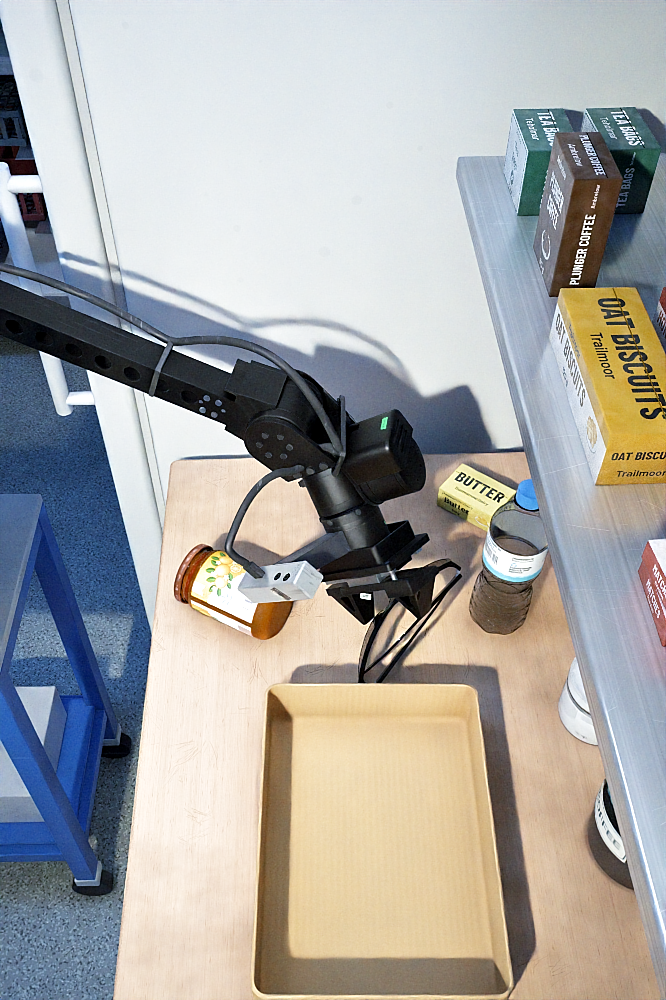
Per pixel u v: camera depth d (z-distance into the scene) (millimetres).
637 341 620
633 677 500
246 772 888
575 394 630
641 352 613
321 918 796
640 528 570
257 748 905
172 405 1152
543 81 868
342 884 815
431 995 700
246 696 943
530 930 793
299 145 906
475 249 800
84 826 1558
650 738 476
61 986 1584
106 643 2044
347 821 853
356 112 884
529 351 683
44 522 1333
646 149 765
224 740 910
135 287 1022
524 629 998
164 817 858
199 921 797
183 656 974
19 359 2691
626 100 884
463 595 1028
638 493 589
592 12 824
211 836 847
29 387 2609
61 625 1502
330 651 979
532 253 768
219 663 969
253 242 985
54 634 2060
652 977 769
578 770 890
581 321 635
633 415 572
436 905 804
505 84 869
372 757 895
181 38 828
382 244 992
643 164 774
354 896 808
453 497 1088
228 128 891
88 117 891
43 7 806
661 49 850
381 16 820
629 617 526
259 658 973
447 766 889
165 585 1036
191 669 964
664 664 505
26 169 2371
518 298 727
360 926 792
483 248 774
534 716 928
